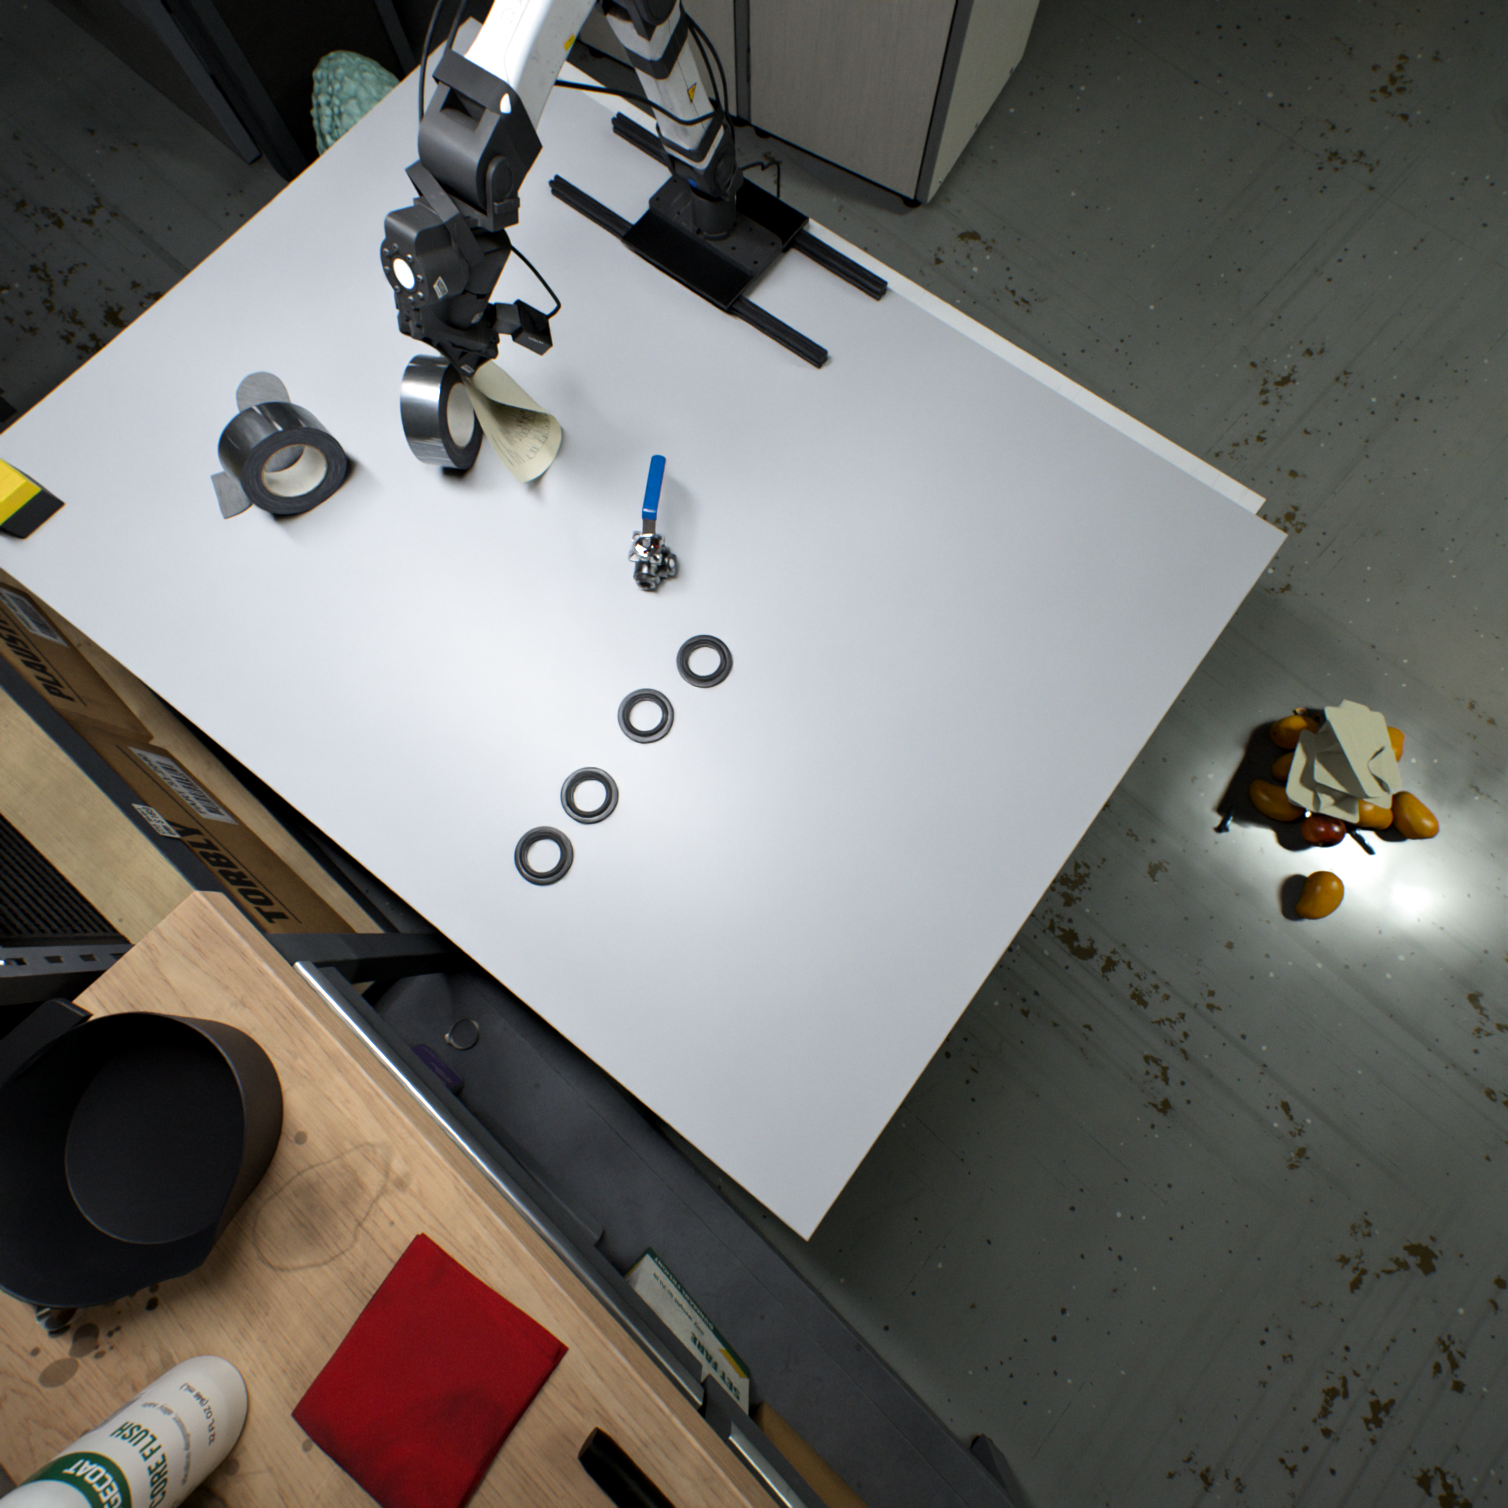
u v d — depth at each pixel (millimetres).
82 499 1044
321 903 1503
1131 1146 1541
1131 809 1691
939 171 1953
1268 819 1686
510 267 1128
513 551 1027
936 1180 1527
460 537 1031
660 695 975
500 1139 1309
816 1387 1277
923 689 983
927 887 928
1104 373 1938
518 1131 1363
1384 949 1626
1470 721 1735
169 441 1064
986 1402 1445
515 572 1020
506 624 1004
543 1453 661
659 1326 831
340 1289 688
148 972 748
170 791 1428
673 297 1116
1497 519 1844
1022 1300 1481
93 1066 717
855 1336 1296
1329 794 1588
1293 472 1875
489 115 677
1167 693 982
